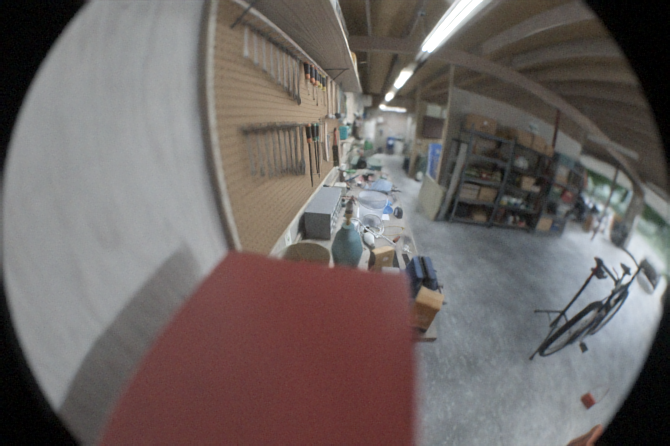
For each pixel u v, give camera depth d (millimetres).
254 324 205
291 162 842
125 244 198
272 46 463
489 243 2642
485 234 2888
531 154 2520
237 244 502
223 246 480
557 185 2294
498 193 3014
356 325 211
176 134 274
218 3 187
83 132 89
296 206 983
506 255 2344
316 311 228
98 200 142
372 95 8484
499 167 2870
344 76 1339
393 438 98
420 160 5073
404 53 2077
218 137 372
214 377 138
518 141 2210
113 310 160
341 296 251
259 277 275
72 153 80
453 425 716
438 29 839
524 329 1247
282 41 506
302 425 111
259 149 530
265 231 678
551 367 766
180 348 156
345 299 246
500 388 843
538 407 521
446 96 5581
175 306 307
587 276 1557
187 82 252
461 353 1222
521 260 2209
